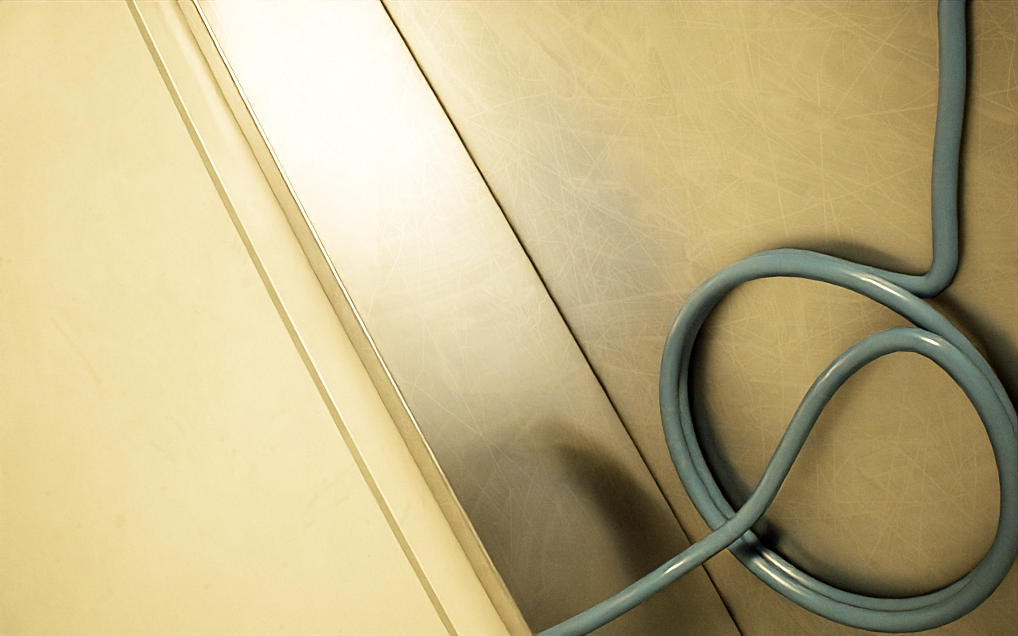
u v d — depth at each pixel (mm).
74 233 297
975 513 273
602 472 364
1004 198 239
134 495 272
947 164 241
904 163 258
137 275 304
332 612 291
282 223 347
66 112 315
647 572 354
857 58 259
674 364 333
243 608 275
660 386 340
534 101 363
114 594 255
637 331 361
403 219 363
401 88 396
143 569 263
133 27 347
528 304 381
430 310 351
